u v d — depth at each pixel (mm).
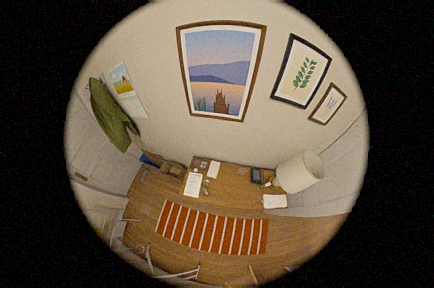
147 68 265
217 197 591
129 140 637
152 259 395
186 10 95
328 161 337
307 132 360
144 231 695
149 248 521
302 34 84
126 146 607
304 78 187
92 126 474
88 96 310
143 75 292
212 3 78
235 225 924
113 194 715
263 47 163
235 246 705
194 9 95
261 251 598
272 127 407
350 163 163
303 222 753
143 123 615
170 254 544
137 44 167
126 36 118
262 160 692
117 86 329
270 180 657
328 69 115
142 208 941
